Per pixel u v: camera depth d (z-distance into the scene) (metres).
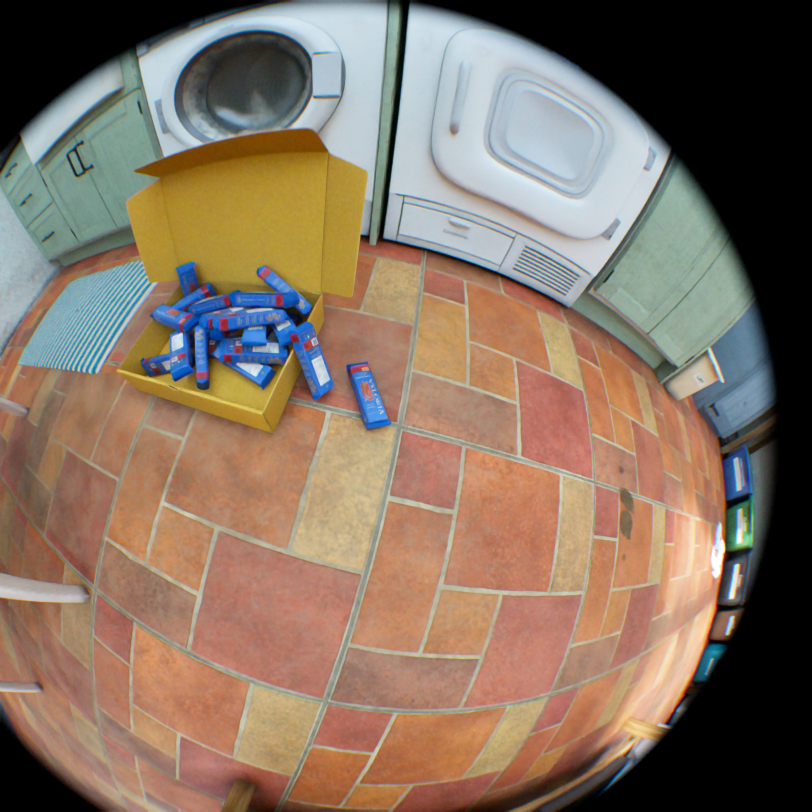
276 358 0.394
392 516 0.359
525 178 0.259
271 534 0.349
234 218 0.310
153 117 0.188
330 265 0.347
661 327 0.328
